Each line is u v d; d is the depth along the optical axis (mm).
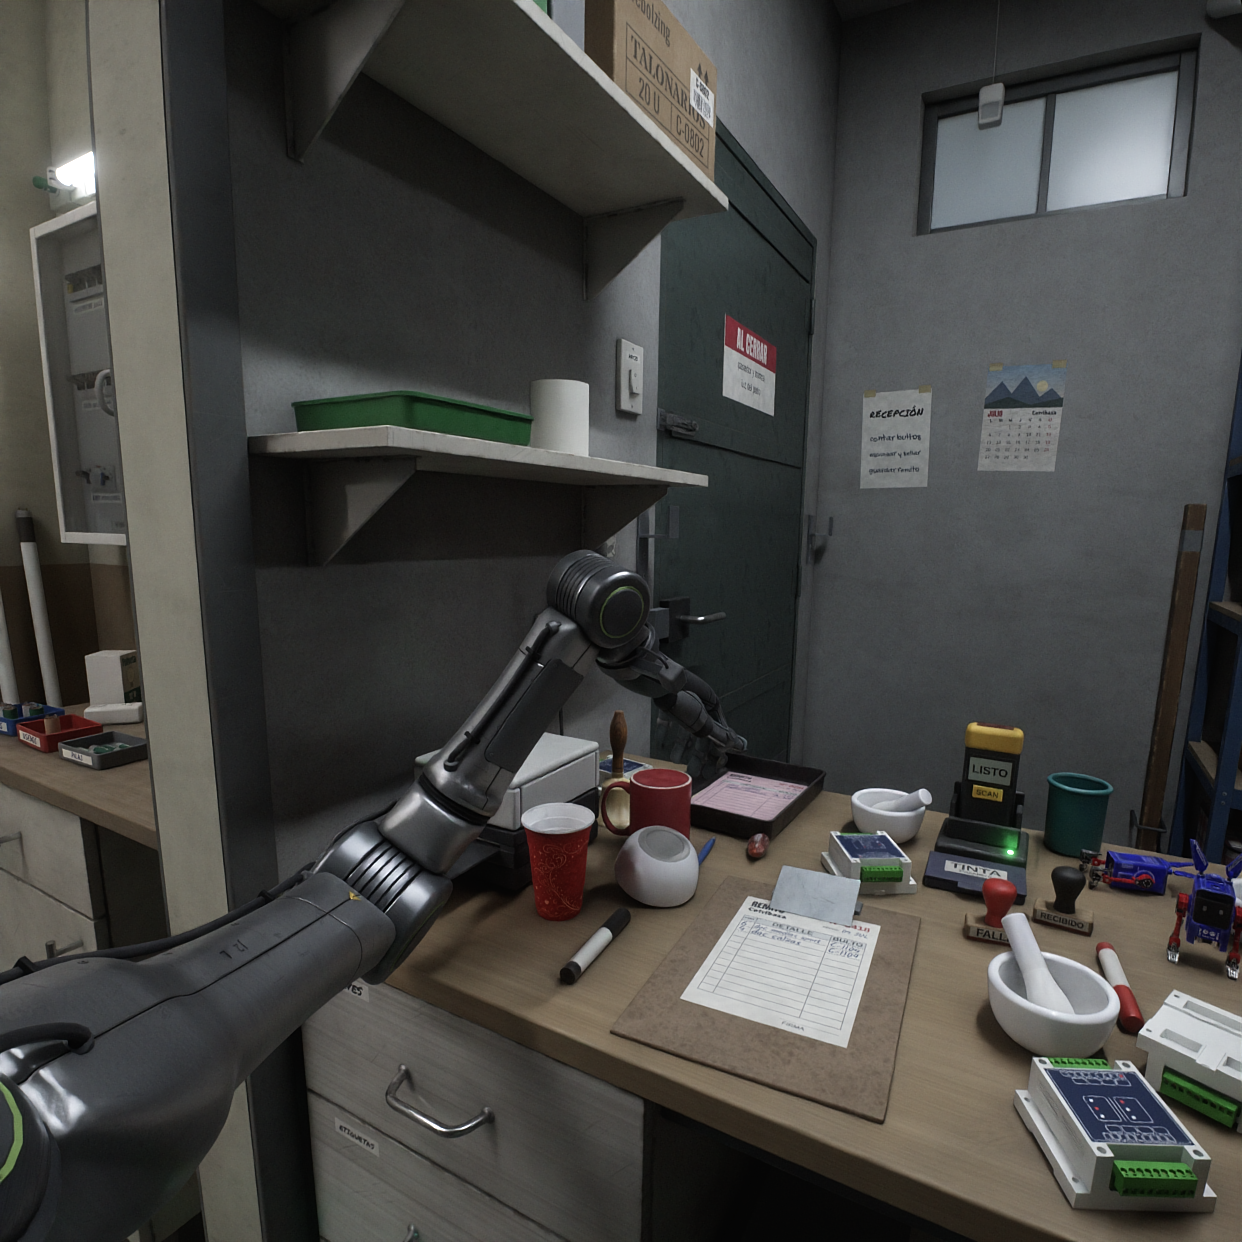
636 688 726
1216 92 1821
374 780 913
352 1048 775
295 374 762
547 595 678
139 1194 288
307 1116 870
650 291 1379
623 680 723
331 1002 781
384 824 623
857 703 2511
